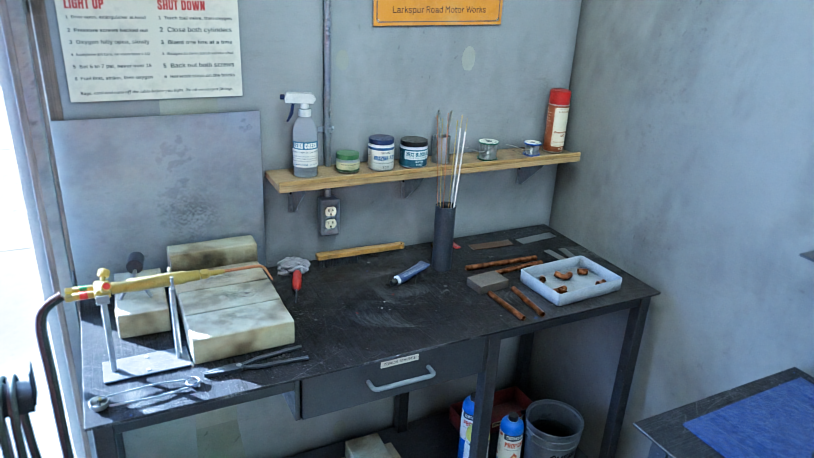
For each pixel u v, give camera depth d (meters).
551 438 2.026
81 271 1.625
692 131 1.709
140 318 1.471
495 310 1.684
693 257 1.760
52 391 1.306
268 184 1.779
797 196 1.473
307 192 1.841
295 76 1.699
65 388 1.768
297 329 1.549
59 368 1.740
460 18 1.844
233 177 1.711
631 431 2.074
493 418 2.271
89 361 1.388
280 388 1.388
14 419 1.310
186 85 1.580
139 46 1.501
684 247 1.783
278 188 1.643
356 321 1.598
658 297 1.894
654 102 1.811
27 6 1.377
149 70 1.530
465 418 2.046
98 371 1.357
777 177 1.511
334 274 1.830
